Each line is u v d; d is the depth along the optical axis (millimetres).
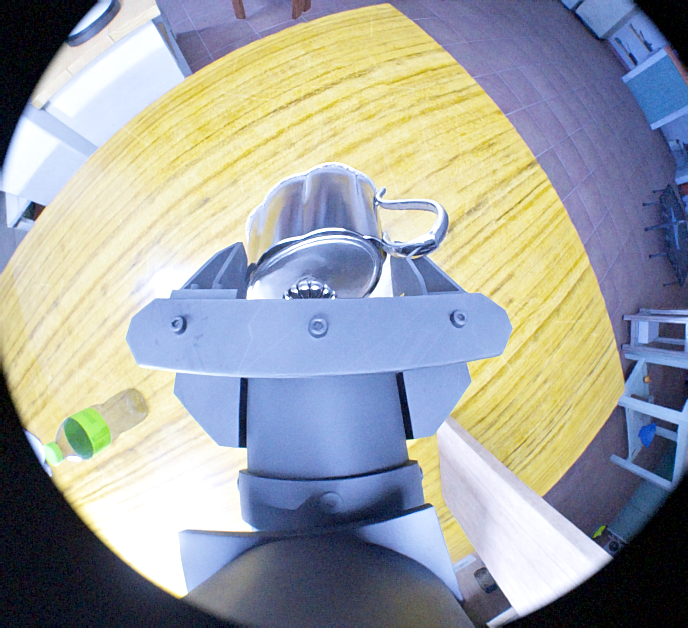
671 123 1976
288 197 153
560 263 453
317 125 396
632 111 1962
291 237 121
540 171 464
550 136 1517
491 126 452
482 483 233
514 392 415
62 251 297
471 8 1575
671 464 1522
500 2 1688
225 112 373
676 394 1787
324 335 62
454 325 68
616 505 1491
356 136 405
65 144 353
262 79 388
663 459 1692
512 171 450
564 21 1934
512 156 454
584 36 1992
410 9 1445
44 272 282
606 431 1450
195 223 355
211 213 360
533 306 433
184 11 1157
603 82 1870
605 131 1710
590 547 77
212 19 1192
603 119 1733
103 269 317
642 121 2007
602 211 1560
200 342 55
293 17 1269
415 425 78
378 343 63
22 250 267
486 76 1470
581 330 454
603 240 1533
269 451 58
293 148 387
